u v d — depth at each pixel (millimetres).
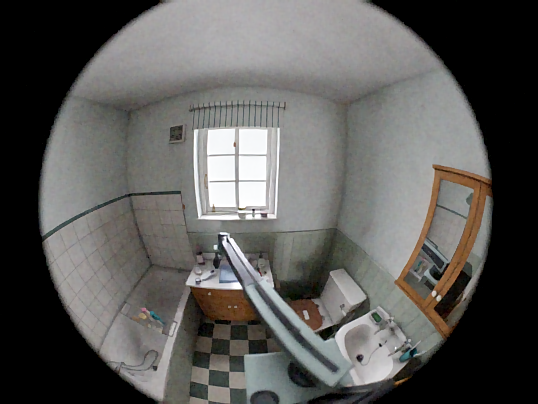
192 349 602
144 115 722
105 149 503
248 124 887
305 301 1044
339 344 374
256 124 893
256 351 771
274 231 1195
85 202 348
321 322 788
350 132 949
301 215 1180
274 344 858
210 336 873
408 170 461
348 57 325
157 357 329
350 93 693
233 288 867
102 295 305
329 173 1095
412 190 446
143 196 939
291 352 193
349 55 306
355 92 654
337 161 1070
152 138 814
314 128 966
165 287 1138
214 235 1121
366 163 824
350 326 471
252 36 286
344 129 986
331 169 1086
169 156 893
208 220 1077
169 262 1174
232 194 1180
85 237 316
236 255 622
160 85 517
